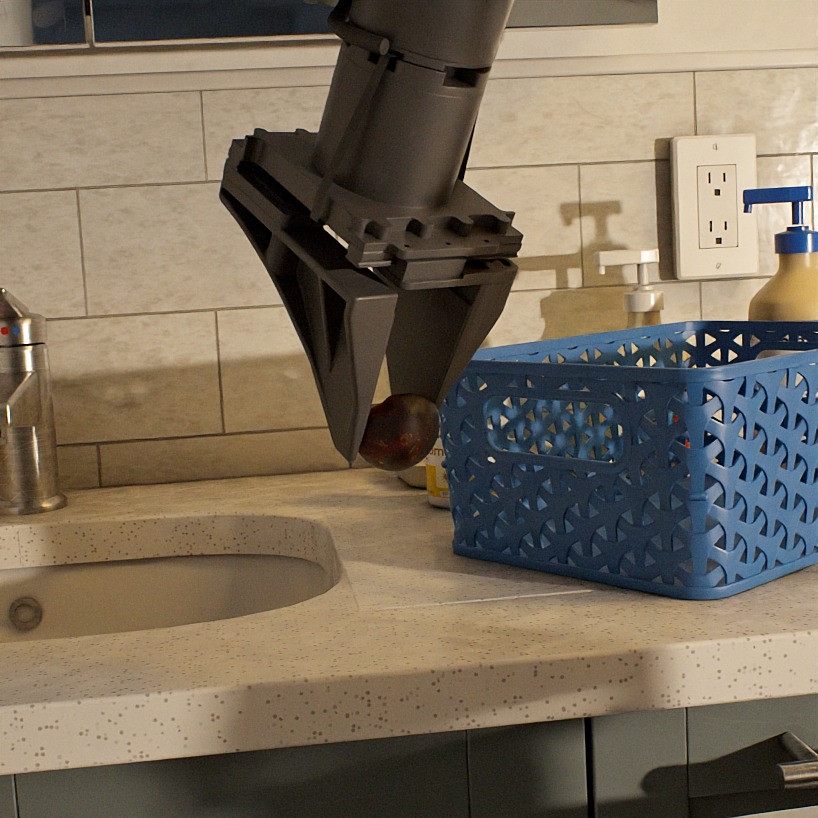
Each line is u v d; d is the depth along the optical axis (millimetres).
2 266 1043
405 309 556
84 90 1033
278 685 572
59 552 942
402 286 499
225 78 1046
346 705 577
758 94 1107
